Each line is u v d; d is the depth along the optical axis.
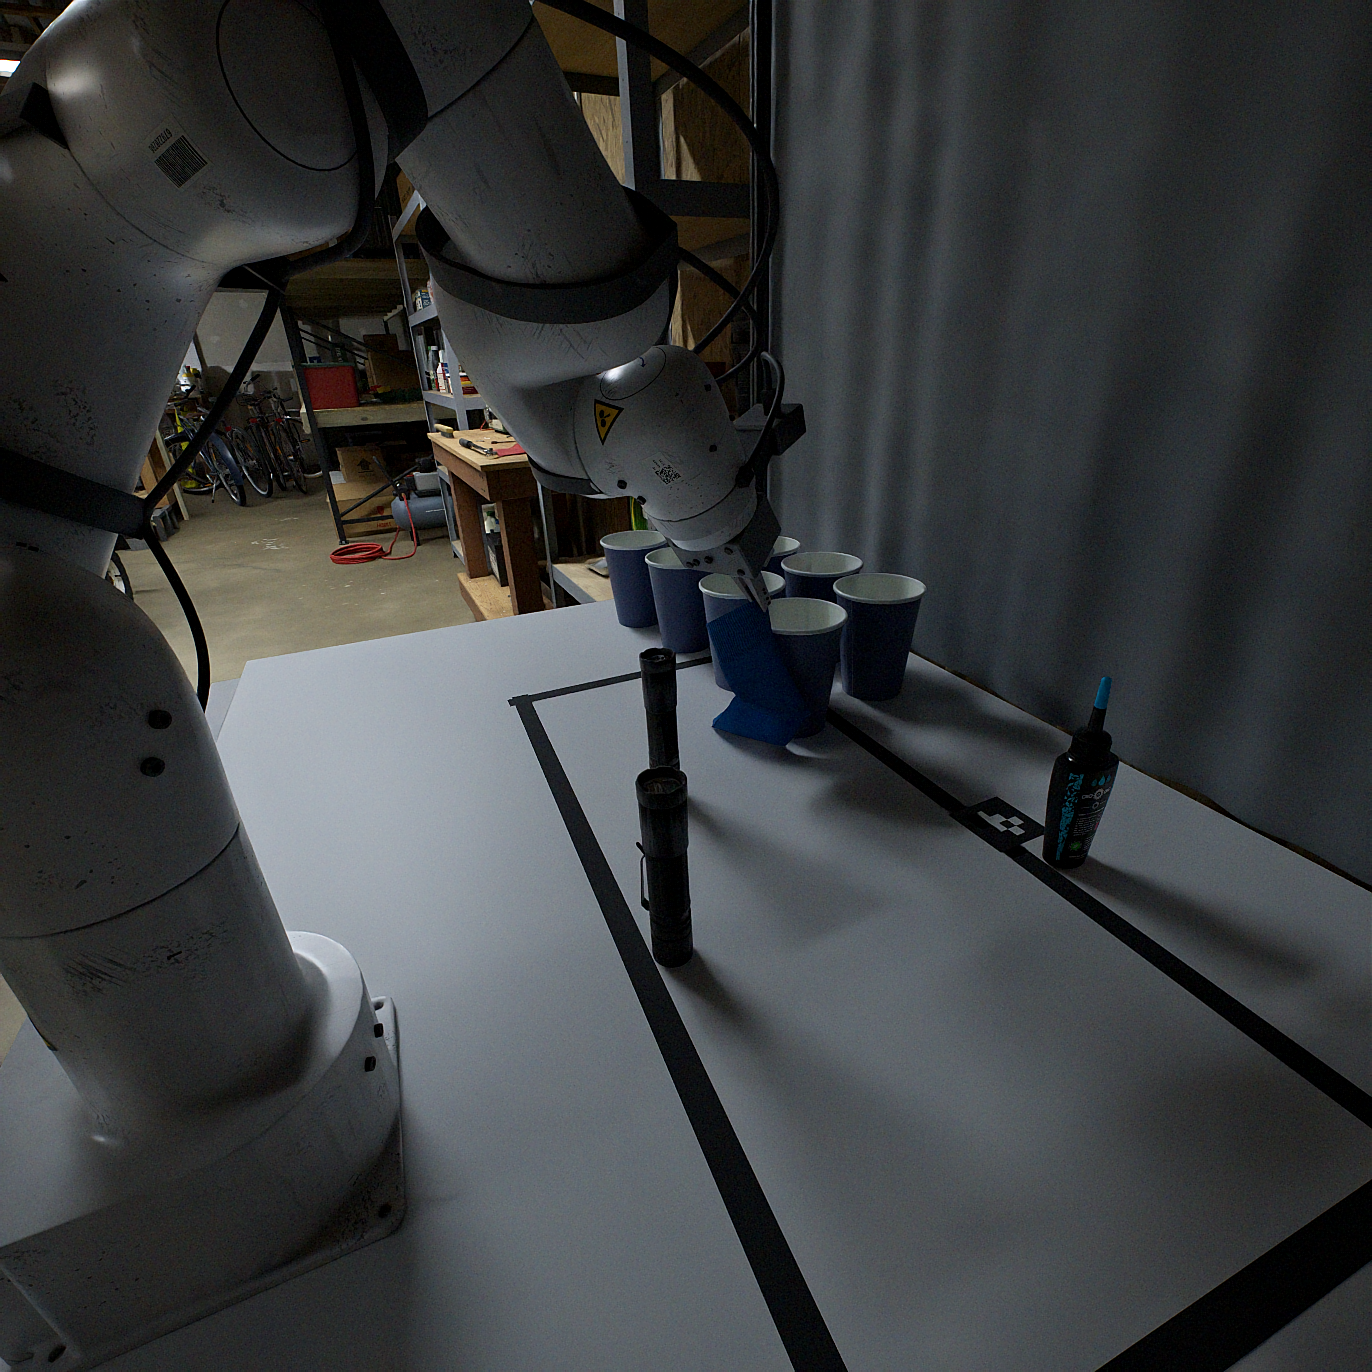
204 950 0.248
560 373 0.367
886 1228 0.289
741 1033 0.374
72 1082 0.256
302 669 0.848
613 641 0.890
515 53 0.262
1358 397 0.410
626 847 0.518
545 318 0.329
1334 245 0.405
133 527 0.316
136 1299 0.258
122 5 0.189
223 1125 0.262
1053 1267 0.274
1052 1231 0.285
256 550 4.827
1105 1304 0.263
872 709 0.698
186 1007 0.248
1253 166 0.435
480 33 0.251
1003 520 0.670
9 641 0.190
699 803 0.565
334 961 0.332
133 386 0.299
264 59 0.200
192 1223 0.254
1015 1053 0.357
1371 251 0.393
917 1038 0.367
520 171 0.282
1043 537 0.626
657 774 0.382
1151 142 0.481
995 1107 0.332
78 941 0.221
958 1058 0.356
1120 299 0.521
